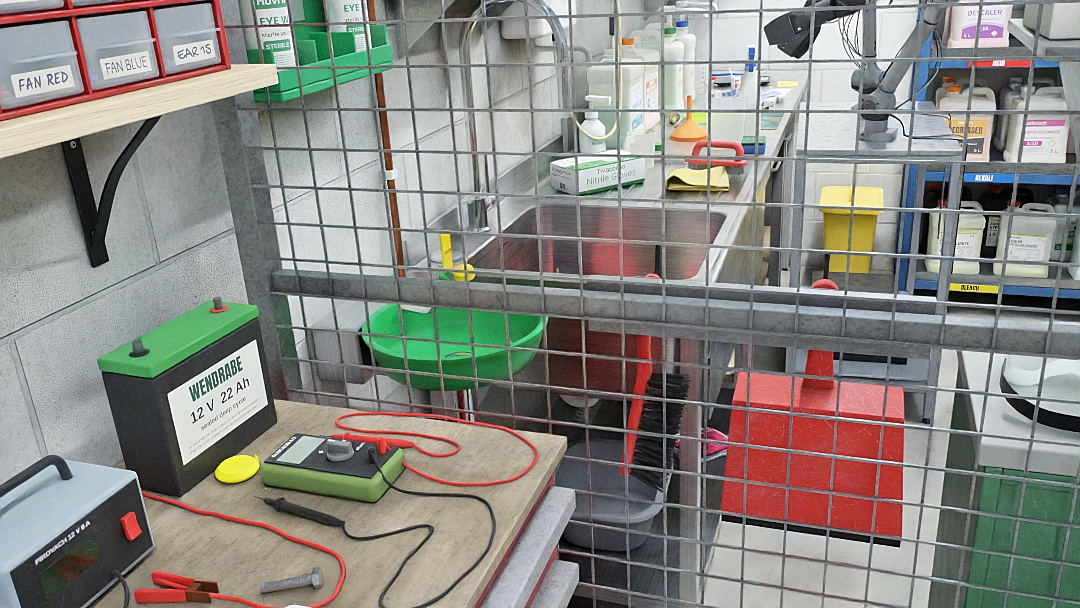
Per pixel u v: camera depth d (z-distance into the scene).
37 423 0.990
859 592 2.153
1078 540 1.040
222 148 1.176
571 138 2.680
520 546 0.992
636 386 1.200
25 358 0.970
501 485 1.009
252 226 1.206
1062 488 1.022
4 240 0.936
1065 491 1.023
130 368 0.971
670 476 2.099
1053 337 0.931
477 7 1.792
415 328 1.569
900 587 2.161
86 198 1.025
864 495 1.061
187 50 0.926
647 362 1.087
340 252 1.552
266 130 1.335
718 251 1.767
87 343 1.048
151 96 0.843
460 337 1.565
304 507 0.969
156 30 0.886
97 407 1.069
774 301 1.050
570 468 2.221
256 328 1.115
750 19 3.917
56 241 0.997
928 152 2.552
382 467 1.003
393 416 1.172
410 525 0.949
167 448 0.998
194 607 0.847
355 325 1.463
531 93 1.015
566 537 2.063
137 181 1.103
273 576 0.883
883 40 3.776
